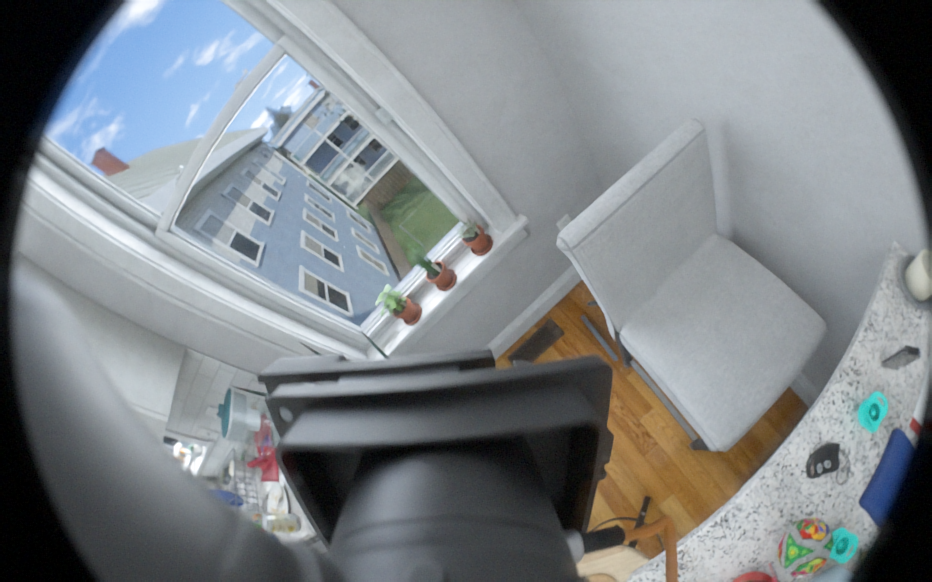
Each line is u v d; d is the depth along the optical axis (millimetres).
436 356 98
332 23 462
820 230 360
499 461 61
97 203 401
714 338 567
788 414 732
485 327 1475
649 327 675
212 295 741
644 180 488
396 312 1176
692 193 536
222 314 785
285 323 974
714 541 251
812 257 423
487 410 70
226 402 825
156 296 628
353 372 93
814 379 608
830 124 202
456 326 1373
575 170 1103
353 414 72
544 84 811
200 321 765
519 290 1415
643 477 1004
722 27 256
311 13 421
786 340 450
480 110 798
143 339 620
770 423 771
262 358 982
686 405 555
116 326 536
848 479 153
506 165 964
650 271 636
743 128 400
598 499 1065
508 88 780
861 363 195
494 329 1519
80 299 426
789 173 362
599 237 525
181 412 894
